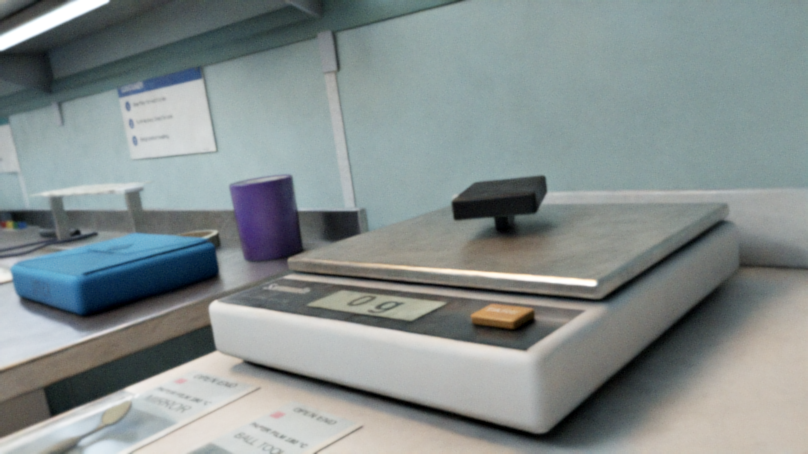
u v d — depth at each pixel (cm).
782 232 59.4
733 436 34.5
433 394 39.0
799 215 58.3
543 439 36.7
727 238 54.5
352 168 95.4
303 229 93.4
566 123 72.4
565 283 41.1
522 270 44.2
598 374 38.5
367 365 42.3
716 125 62.6
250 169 111.1
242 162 112.2
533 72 73.7
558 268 43.5
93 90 139.4
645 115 66.7
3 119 175.6
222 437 42.0
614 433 36.3
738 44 59.9
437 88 82.6
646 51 65.3
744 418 36.0
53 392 197.7
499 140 78.4
